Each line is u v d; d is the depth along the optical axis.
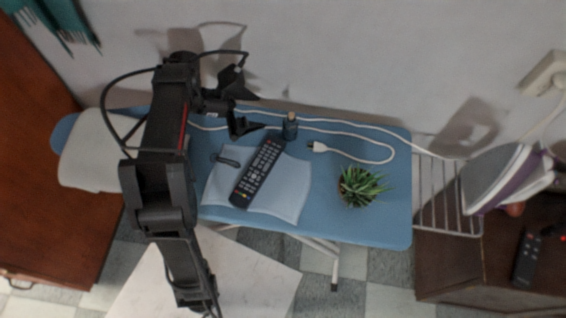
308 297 1.584
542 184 0.773
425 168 1.292
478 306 1.408
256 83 1.015
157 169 0.493
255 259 0.859
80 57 1.039
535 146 0.734
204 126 0.969
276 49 0.885
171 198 0.496
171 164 0.479
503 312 1.429
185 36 0.895
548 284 0.988
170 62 0.731
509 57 0.792
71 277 1.347
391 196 0.890
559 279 0.994
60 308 1.548
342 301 1.579
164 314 0.803
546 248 1.031
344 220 0.862
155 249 0.865
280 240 1.691
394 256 1.668
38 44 1.016
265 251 1.668
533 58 0.784
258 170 0.887
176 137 0.527
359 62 0.879
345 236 0.845
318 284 1.608
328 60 0.890
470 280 1.100
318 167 0.921
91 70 1.087
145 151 0.502
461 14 0.717
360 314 1.558
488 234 1.046
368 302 1.579
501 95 0.901
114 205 1.593
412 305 1.577
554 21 0.698
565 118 0.939
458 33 0.758
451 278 1.214
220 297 0.821
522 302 1.206
